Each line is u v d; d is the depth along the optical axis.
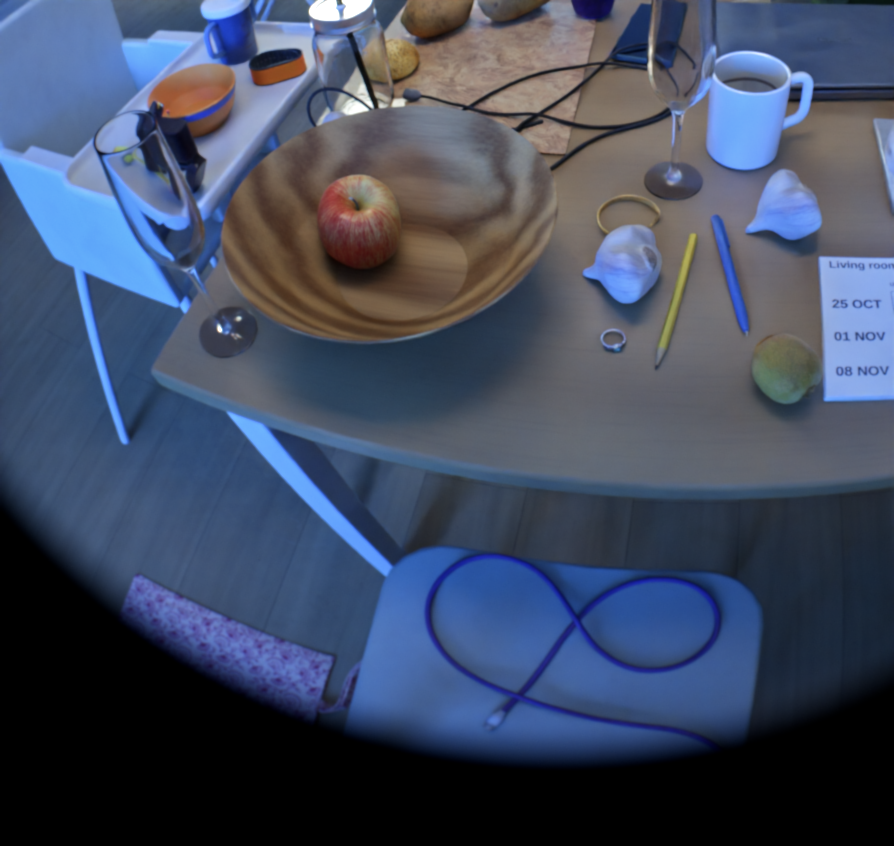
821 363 0.408
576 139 0.714
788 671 0.590
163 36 0.943
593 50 0.882
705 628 0.430
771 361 0.406
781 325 0.476
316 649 0.640
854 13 0.893
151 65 0.966
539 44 0.896
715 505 0.921
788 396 0.391
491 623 0.448
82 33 0.862
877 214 0.574
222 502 0.884
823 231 0.564
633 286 0.481
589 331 0.488
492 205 0.579
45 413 0.953
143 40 0.962
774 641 0.651
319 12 0.693
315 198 0.577
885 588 0.692
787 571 0.774
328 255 0.547
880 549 0.768
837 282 0.499
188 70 0.765
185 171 0.650
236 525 0.844
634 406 0.422
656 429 0.403
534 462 0.383
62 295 1.290
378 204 0.528
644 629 0.437
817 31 0.851
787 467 0.360
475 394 0.436
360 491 0.957
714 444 0.386
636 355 0.464
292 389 0.430
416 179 0.616
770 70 0.666
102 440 0.940
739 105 0.615
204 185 0.631
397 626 0.436
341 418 0.410
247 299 0.409
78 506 0.771
